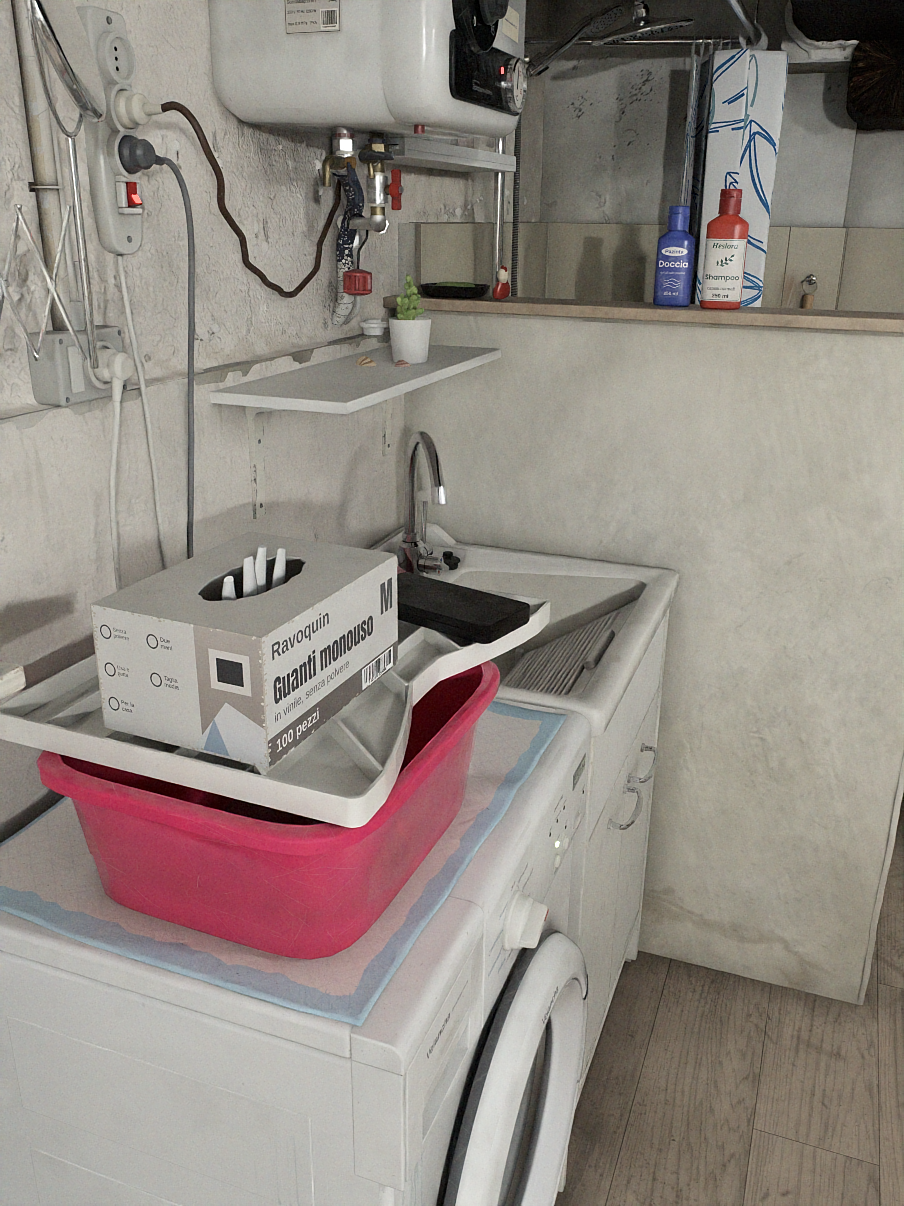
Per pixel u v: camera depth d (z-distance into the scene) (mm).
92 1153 955
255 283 1458
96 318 1159
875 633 1762
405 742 884
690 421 1755
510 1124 994
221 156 1340
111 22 1087
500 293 1783
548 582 1874
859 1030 1943
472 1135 971
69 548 1124
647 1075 1834
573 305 1742
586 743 1282
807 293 2463
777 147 2215
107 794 822
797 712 1856
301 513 1615
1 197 1010
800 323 1625
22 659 1080
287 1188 869
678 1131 1722
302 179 1539
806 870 1952
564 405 1823
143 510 1240
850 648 1785
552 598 1880
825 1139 1711
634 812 1570
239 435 1415
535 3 2413
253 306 1461
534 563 1888
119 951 864
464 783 1056
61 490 1100
